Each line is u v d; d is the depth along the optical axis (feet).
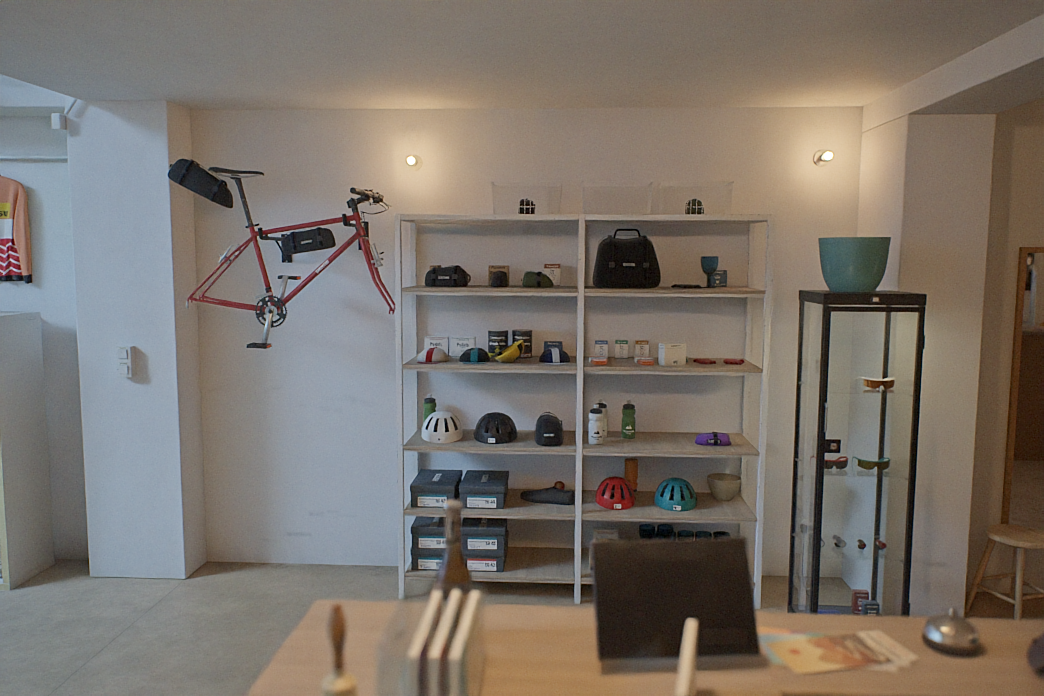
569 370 13.668
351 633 4.468
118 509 14.954
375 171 14.972
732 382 15.012
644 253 13.738
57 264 15.484
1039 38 8.976
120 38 10.093
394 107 14.693
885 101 13.342
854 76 12.020
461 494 14.128
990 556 14.557
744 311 14.866
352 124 14.906
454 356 14.785
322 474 15.626
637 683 3.957
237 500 15.774
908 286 12.742
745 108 14.496
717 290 13.351
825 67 11.460
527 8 8.799
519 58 11.020
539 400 15.245
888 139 13.200
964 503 13.045
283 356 15.428
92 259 14.494
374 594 14.409
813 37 9.904
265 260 15.256
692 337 14.967
